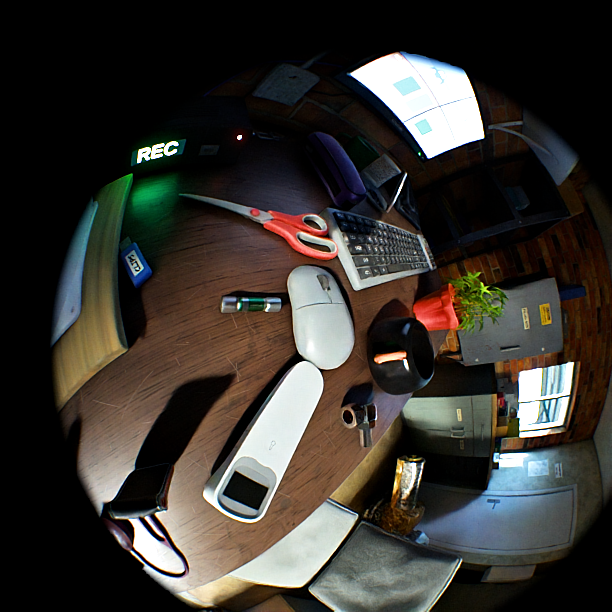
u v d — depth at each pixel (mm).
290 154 185
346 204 230
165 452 67
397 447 1533
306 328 145
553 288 642
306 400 138
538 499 614
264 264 151
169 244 81
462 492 1301
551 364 936
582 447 556
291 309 169
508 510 770
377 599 166
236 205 121
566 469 579
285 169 176
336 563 342
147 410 65
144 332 71
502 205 515
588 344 582
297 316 148
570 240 453
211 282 114
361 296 252
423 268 475
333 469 171
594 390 540
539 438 1106
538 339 840
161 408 74
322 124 201
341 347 163
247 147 124
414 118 157
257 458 90
